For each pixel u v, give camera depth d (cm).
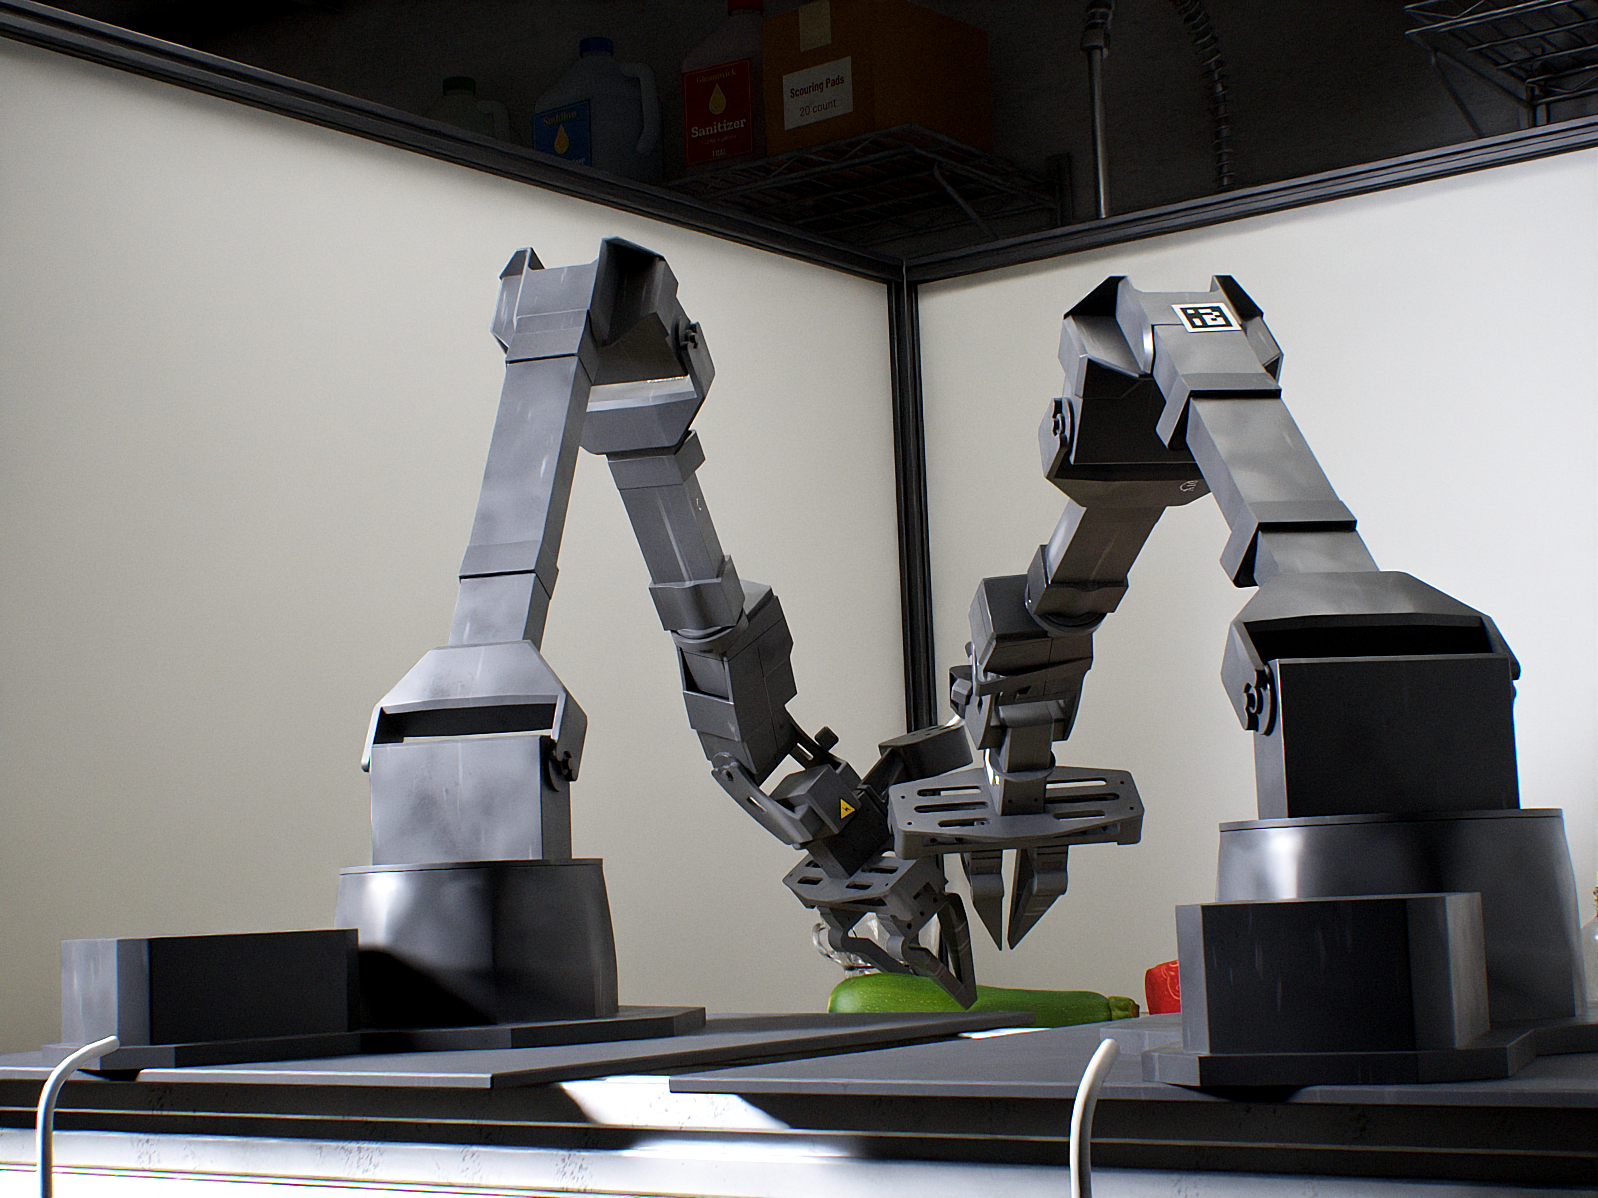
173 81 165.7
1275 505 105.5
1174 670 211.9
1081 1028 111.0
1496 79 297.3
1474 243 199.1
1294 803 94.2
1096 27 281.9
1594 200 193.7
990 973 220.3
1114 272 218.0
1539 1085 73.9
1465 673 95.8
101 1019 110.6
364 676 174.5
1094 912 214.7
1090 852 215.4
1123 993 212.6
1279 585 99.9
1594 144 193.3
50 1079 103.0
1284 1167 81.3
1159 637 213.0
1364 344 204.0
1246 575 106.2
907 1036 117.9
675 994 196.7
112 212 161.5
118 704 158.0
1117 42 326.7
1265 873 92.6
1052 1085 82.2
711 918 201.1
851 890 161.1
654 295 139.2
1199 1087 79.1
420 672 126.6
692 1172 94.3
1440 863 89.8
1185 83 320.6
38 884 152.0
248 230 170.3
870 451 224.8
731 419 209.6
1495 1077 77.1
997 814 156.6
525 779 121.6
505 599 128.1
